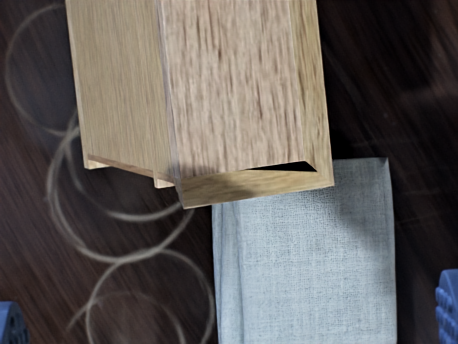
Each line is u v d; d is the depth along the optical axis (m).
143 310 0.445
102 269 0.440
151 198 0.444
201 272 0.451
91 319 0.440
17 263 0.431
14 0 0.425
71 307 0.437
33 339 0.434
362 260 0.444
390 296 0.447
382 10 0.467
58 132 0.432
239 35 0.335
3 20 0.424
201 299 0.452
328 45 0.461
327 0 0.460
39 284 0.433
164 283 0.447
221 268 0.443
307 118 0.343
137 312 0.445
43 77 0.429
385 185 0.453
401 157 0.473
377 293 0.446
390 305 0.447
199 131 0.334
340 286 0.442
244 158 0.338
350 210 0.443
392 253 0.453
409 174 0.474
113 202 0.440
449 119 0.478
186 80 0.332
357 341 0.443
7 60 0.425
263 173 0.340
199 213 0.450
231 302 0.439
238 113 0.337
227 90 0.335
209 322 0.453
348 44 0.463
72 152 0.434
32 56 0.428
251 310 0.432
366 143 0.468
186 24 0.331
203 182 0.335
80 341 0.439
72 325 0.438
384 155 0.471
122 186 0.440
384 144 0.470
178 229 0.448
